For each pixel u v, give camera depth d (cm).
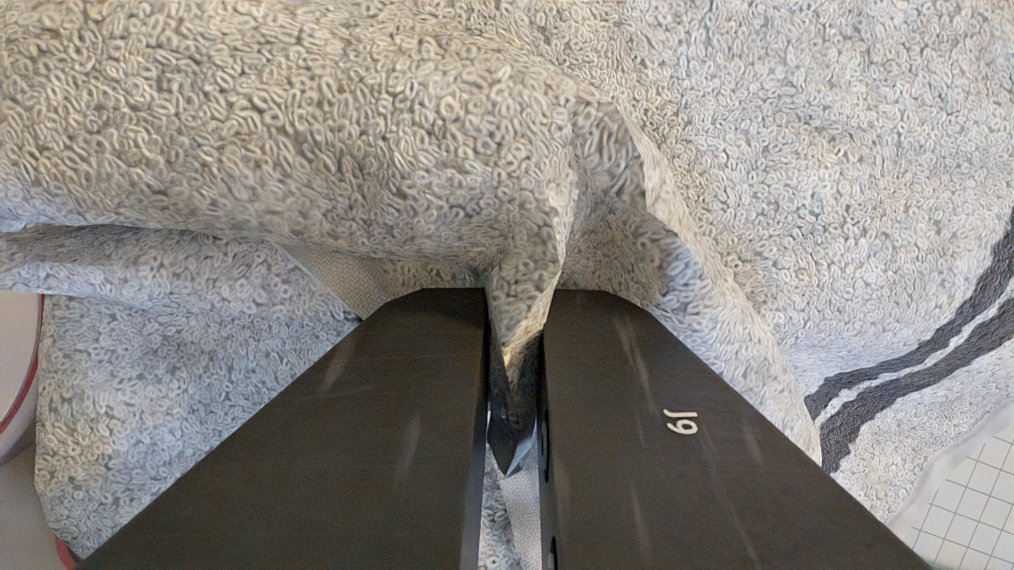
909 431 16.6
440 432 6.5
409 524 5.5
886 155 12.0
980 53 11.8
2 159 7.4
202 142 7.0
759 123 11.8
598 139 7.2
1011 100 12.0
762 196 12.1
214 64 6.8
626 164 7.3
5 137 7.3
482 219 7.5
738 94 11.7
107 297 11.2
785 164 12.0
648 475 6.0
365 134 6.7
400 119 6.6
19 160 7.3
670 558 5.2
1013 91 12.0
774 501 5.8
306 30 6.8
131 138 7.1
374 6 7.0
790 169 12.0
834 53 11.7
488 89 6.5
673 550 5.2
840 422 16.4
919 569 5.1
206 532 5.4
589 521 5.5
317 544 5.3
